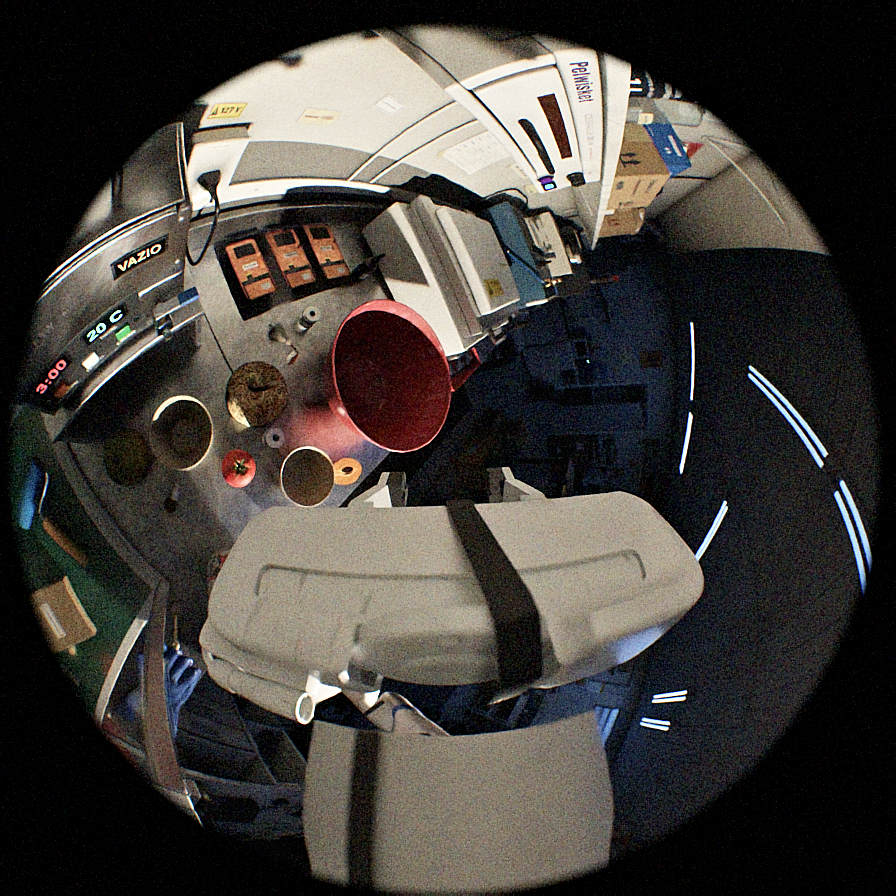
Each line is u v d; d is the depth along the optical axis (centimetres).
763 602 47.2
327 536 9.0
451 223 39.6
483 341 102.6
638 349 300.9
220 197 10.3
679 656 140.1
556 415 533.8
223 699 40.2
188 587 22.3
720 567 124.5
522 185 47.4
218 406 28.6
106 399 11.3
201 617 22.8
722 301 93.1
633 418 412.3
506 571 6.1
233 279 25.5
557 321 306.9
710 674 68.0
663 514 399.2
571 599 6.4
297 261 33.2
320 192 26.8
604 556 7.6
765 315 44.5
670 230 63.5
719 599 108.3
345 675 5.0
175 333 20.0
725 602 96.3
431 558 8.1
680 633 165.1
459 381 81.2
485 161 31.1
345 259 44.0
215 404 28.2
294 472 40.2
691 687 83.4
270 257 29.8
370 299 51.5
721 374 134.7
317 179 21.6
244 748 23.8
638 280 231.0
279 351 36.4
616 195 21.7
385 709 37.6
